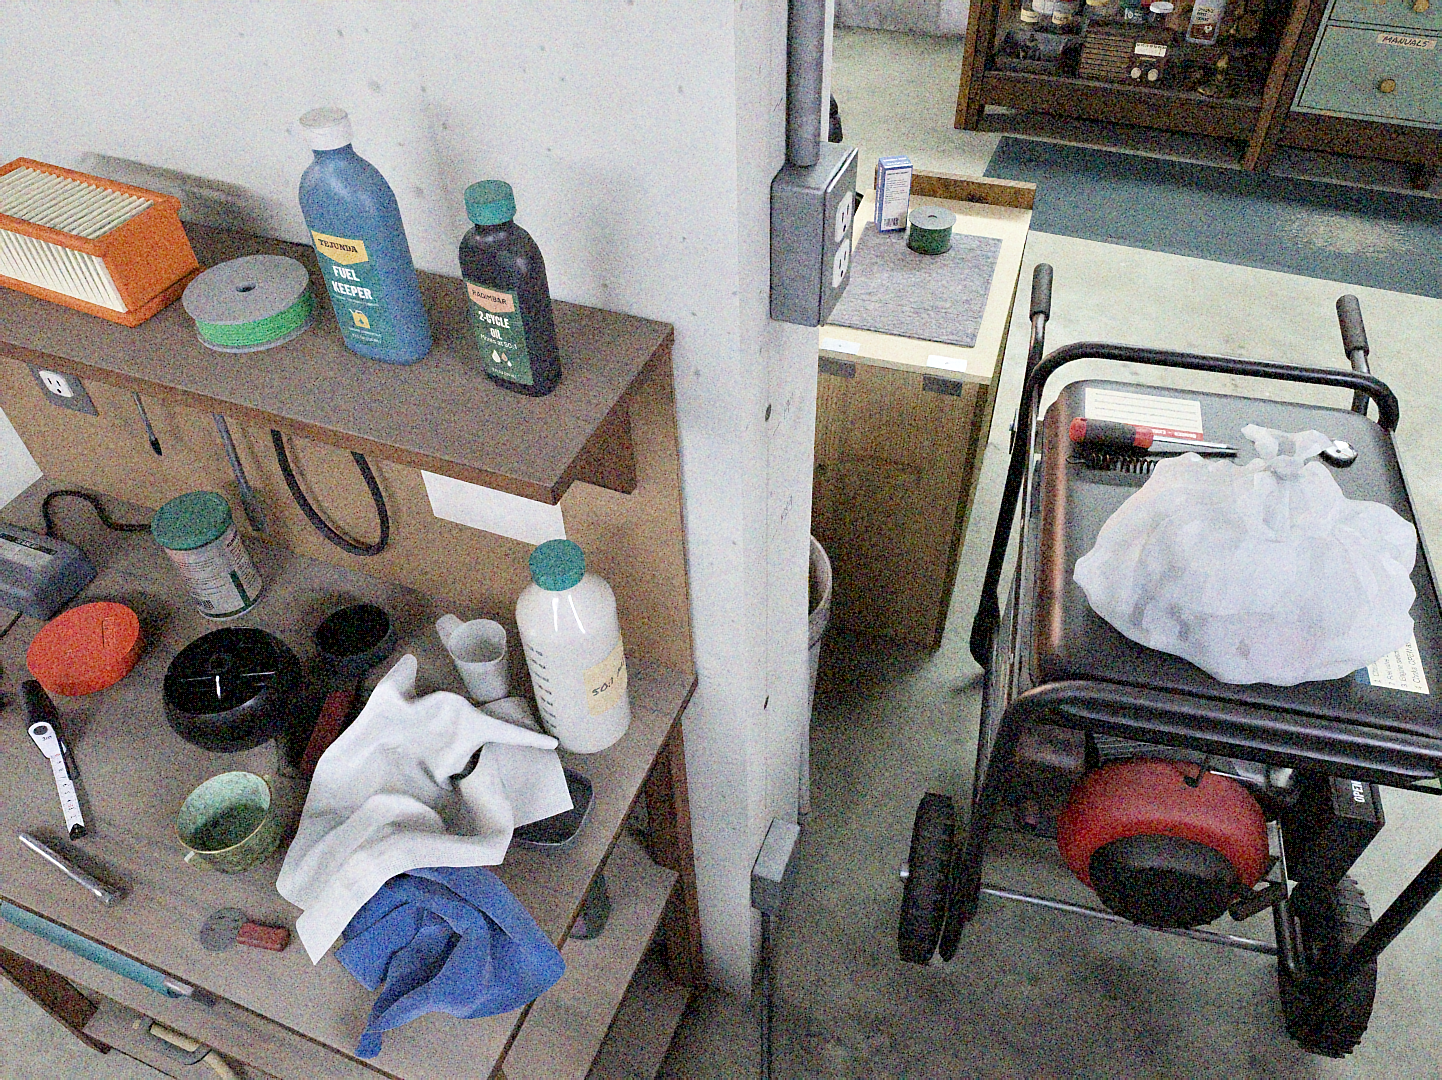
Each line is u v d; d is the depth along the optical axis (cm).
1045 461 146.6
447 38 71.0
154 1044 145.7
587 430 71.1
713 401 83.9
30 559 116.3
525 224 79.1
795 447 103.0
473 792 95.6
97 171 92.9
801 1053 159.4
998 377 224.6
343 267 71.1
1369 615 103.3
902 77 404.3
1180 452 139.5
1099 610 117.9
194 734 99.4
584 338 78.5
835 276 81.9
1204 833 136.2
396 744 100.6
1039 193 337.7
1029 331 287.1
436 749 98.6
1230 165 349.5
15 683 110.5
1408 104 317.5
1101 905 174.4
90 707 108.1
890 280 184.6
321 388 75.0
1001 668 155.3
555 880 93.8
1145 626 113.4
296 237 89.1
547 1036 119.4
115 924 91.9
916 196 205.7
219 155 86.1
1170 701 108.9
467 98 73.6
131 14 79.7
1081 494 134.4
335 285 72.7
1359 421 143.2
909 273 186.0
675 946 149.3
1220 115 338.6
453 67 72.3
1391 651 106.7
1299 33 315.7
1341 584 101.4
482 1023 85.4
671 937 147.6
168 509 110.4
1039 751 140.4
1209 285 300.6
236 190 88.1
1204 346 280.5
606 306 81.5
